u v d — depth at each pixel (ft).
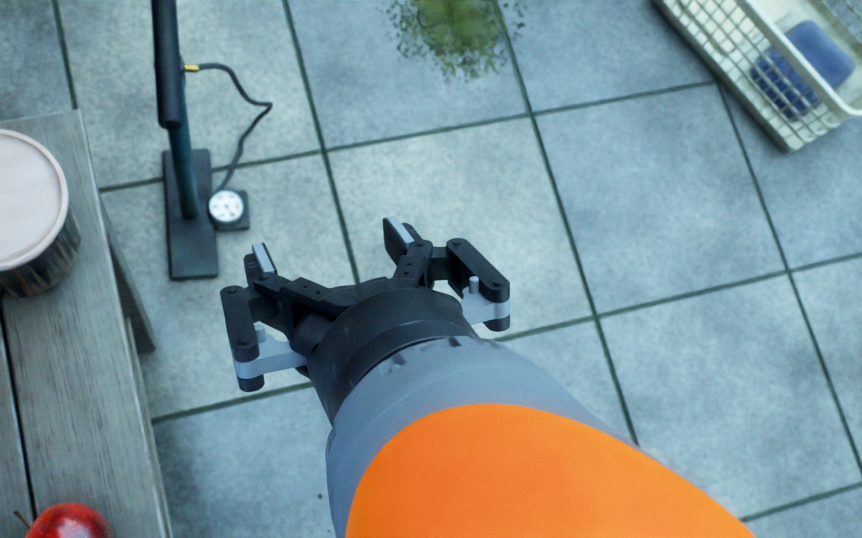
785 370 6.223
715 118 6.671
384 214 6.034
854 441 6.169
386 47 6.375
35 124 2.889
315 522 5.436
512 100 6.430
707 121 6.653
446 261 1.608
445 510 0.858
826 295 6.432
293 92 6.159
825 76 6.690
